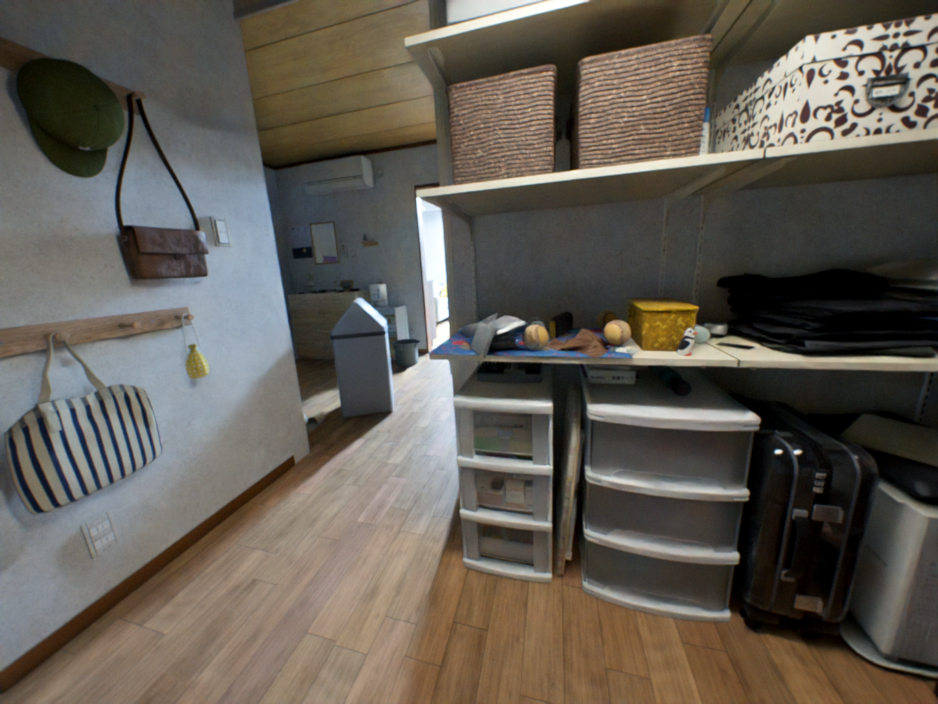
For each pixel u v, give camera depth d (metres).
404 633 0.935
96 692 0.829
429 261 8.023
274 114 2.779
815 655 0.828
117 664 0.890
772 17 0.777
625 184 0.864
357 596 1.051
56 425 0.887
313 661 0.877
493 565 1.108
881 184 0.951
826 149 0.653
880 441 0.873
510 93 0.816
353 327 2.237
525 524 1.026
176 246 1.156
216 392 1.388
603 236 1.171
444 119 1.223
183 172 1.259
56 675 0.870
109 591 1.043
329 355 3.952
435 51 0.836
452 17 0.777
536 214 1.214
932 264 0.875
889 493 0.783
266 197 1.629
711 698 0.759
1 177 0.837
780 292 0.892
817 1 0.732
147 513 1.148
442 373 3.272
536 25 0.768
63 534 0.947
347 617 0.987
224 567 1.182
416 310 4.008
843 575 0.783
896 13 0.780
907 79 0.611
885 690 0.752
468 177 0.890
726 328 0.971
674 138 0.756
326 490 1.581
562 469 1.180
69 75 0.856
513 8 0.741
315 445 2.008
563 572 1.064
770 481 0.793
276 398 1.693
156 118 1.171
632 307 0.973
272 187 4.067
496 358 0.929
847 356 0.754
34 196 0.892
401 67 2.234
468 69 0.926
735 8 0.743
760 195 1.030
